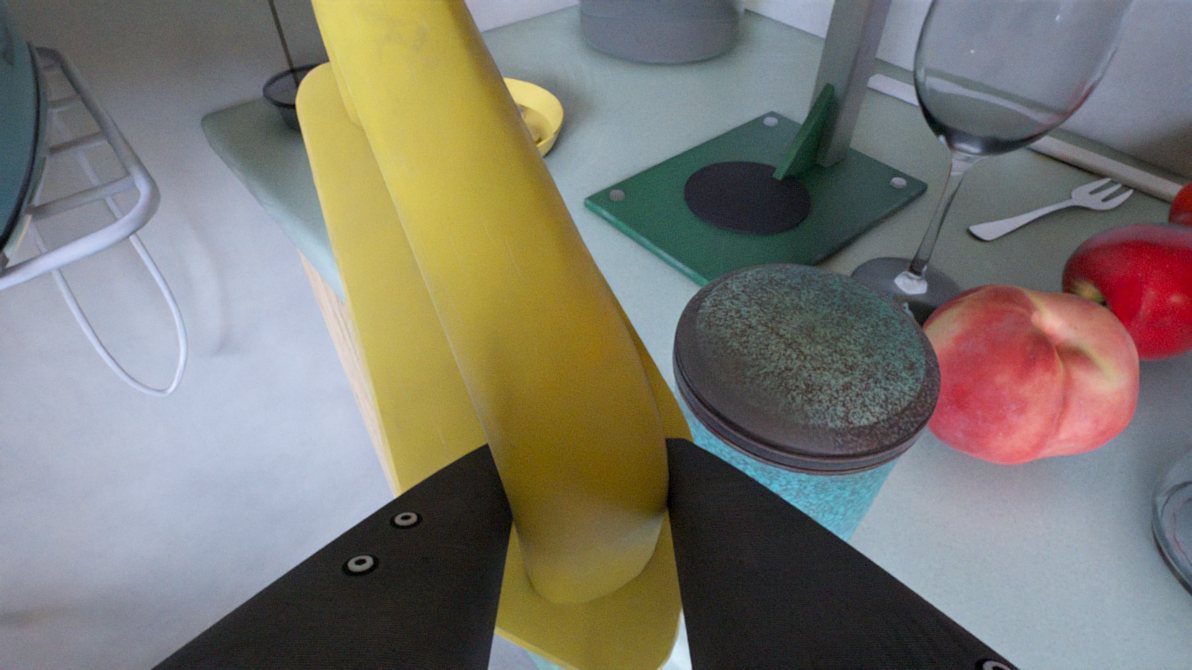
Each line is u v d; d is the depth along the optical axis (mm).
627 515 104
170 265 637
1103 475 328
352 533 96
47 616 757
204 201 626
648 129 565
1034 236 466
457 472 114
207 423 761
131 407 689
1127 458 335
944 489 322
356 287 148
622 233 463
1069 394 285
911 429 200
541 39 697
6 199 282
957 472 329
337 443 916
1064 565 295
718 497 107
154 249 619
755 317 221
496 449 98
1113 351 287
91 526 733
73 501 702
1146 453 337
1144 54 511
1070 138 564
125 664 877
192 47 552
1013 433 288
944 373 301
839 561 90
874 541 303
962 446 309
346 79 119
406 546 92
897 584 86
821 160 508
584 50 678
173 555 832
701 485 111
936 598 284
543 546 103
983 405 288
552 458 95
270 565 960
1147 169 531
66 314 599
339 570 87
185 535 827
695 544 96
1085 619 278
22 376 602
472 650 79
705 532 97
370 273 149
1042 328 300
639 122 574
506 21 733
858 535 305
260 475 855
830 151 499
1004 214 484
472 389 99
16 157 301
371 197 157
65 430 656
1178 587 288
